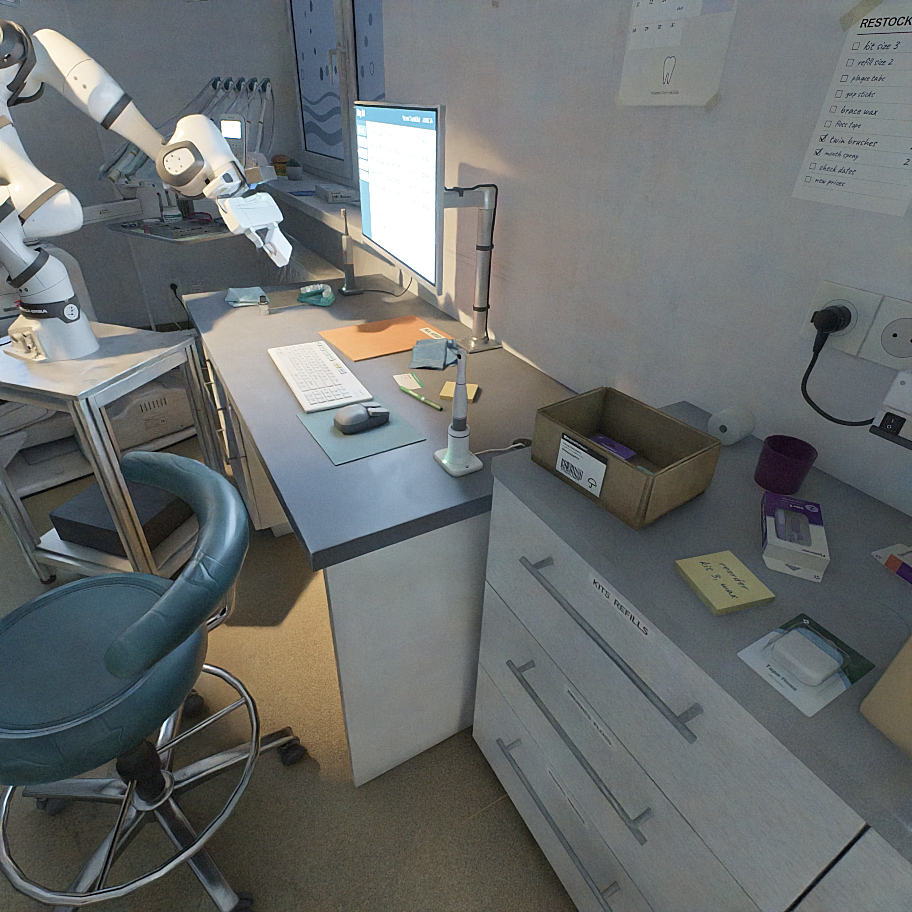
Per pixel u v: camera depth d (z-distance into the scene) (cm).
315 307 174.5
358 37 228.7
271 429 109.5
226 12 281.4
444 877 109.9
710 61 82.7
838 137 70.9
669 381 104.4
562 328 127.5
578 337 123.5
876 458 76.5
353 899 106.4
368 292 190.1
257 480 177.4
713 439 73.2
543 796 98.9
